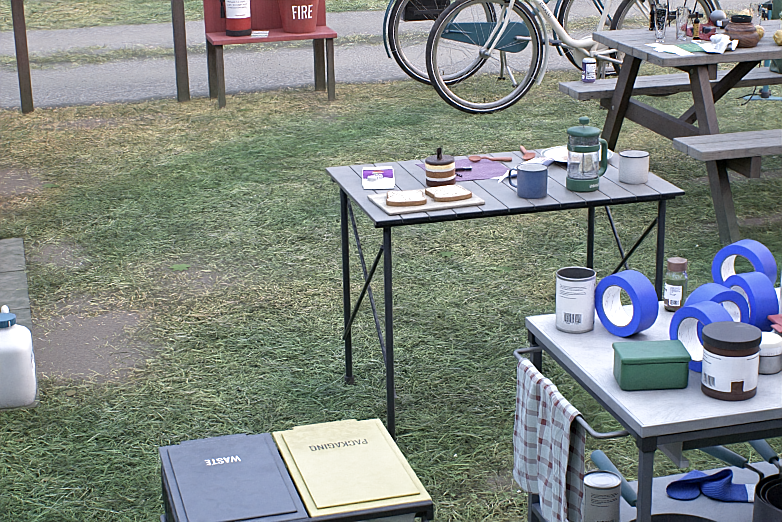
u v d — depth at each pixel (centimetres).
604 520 271.7
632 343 248.3
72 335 498.7
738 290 269.0
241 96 887.8
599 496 270.3
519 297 526.6
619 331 268.1
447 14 800.9
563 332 271.1
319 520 232.1
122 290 543.5
